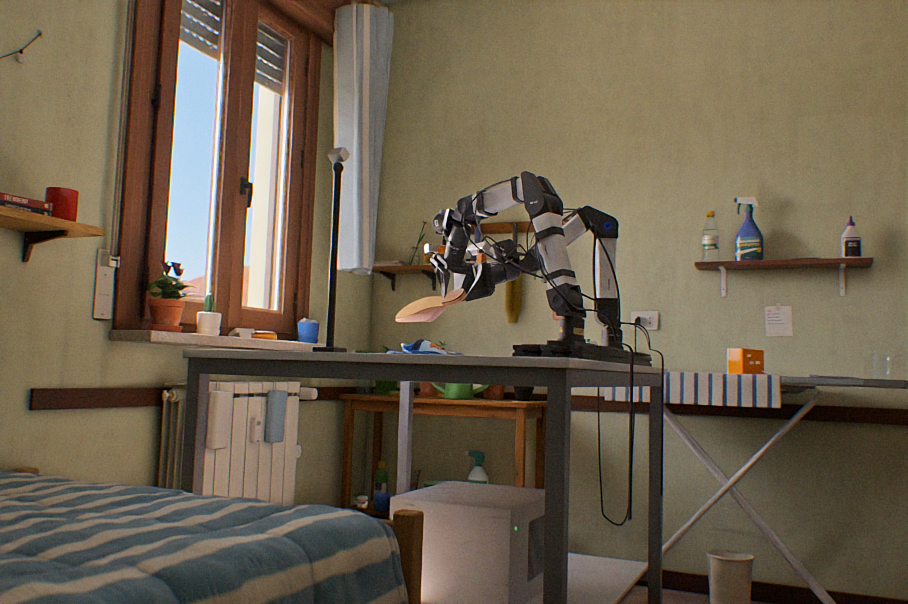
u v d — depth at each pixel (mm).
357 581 1388
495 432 3664
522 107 3762
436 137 3929
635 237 3492
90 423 2410
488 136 3818
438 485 2493
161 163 2655
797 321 3201
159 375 2669
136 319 2578
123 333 2453
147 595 985
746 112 3355
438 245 2376
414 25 4039
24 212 2008
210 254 2920
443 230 2304
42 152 2264
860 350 3102
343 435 3726
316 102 3503
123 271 2506
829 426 3120
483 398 3655
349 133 3385
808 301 3192
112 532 1249
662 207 3457
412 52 4028
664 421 3370
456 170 3868
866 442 3064
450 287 3822
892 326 3066
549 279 2033
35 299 2241
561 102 3687
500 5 3857
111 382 2484
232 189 2984
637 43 3570
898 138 3118
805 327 3187
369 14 3441
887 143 3132
